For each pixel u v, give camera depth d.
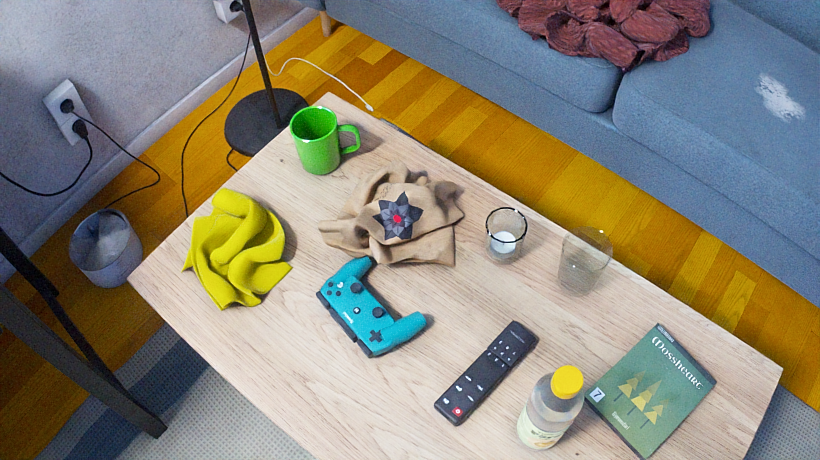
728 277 1.418
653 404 0.826
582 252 0.989
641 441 0.797
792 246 1.143
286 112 1.728
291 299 0.959
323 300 0.924
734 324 1.347
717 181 1.180
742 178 1.123
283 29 1.913
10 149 1.310
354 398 0.868
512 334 0.894
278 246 0.971
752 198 1.136
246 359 0.904
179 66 1.661
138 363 1.335
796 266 1.167
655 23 1.178
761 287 1.397
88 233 1.486
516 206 1.042
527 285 0.960
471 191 1.062
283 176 1.094
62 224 1.569
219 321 0.940
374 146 1.124
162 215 1.577
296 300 0.958
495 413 0.849
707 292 1.399
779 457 1.149
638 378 0.850
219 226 0.993
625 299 0.939
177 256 1.008
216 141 1.714
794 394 1.233
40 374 1.320
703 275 1.425
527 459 0.809
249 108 1.744
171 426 1.254
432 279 0.972
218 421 1.263
